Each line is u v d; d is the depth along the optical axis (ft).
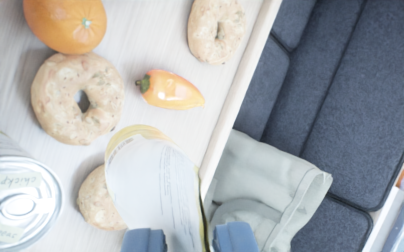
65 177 1.191
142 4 1.158
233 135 2.798
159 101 1.231
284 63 3.462
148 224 0.366
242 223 0.319
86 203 1.222
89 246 1.393
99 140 1.238
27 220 0.789
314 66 3.540
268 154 2.550
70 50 0.899
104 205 1.248
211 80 1.563
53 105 0.973
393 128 3.149
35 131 1.051
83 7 0.842
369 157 3.236
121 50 1.166
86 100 1.140
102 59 1.048
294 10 3.213
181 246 0.310
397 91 3.150
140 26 1.185
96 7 0.871
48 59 0.967
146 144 0.380
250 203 2.510
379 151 3.199
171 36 1.301
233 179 2.670
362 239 3.273
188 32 1.320
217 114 1.690
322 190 2.886
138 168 0.365
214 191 2.789
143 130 0.545
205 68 1.505
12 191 0.736
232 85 1.685
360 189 3.264
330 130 3.422
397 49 3.160
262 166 2.539
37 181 0.771
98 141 1.236
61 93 0.979
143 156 0.359
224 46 1.434
